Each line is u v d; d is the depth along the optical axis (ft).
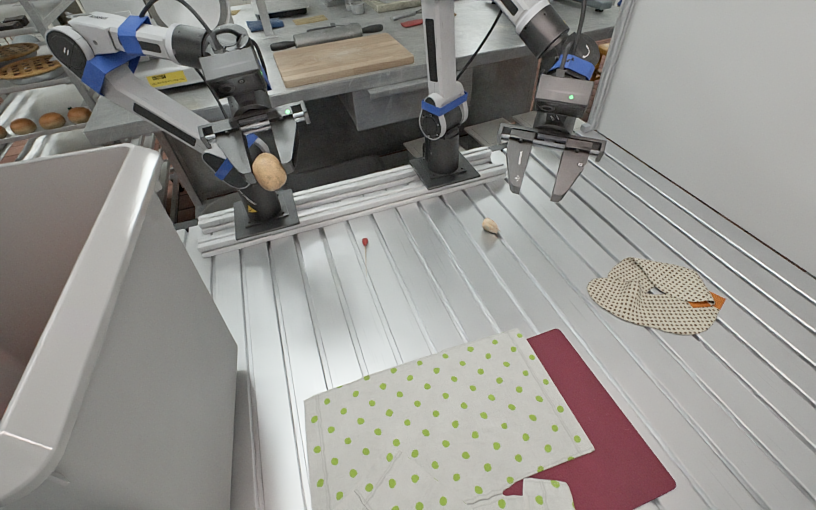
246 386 1.956
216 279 2.481
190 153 6.415
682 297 2.169
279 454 1.721
